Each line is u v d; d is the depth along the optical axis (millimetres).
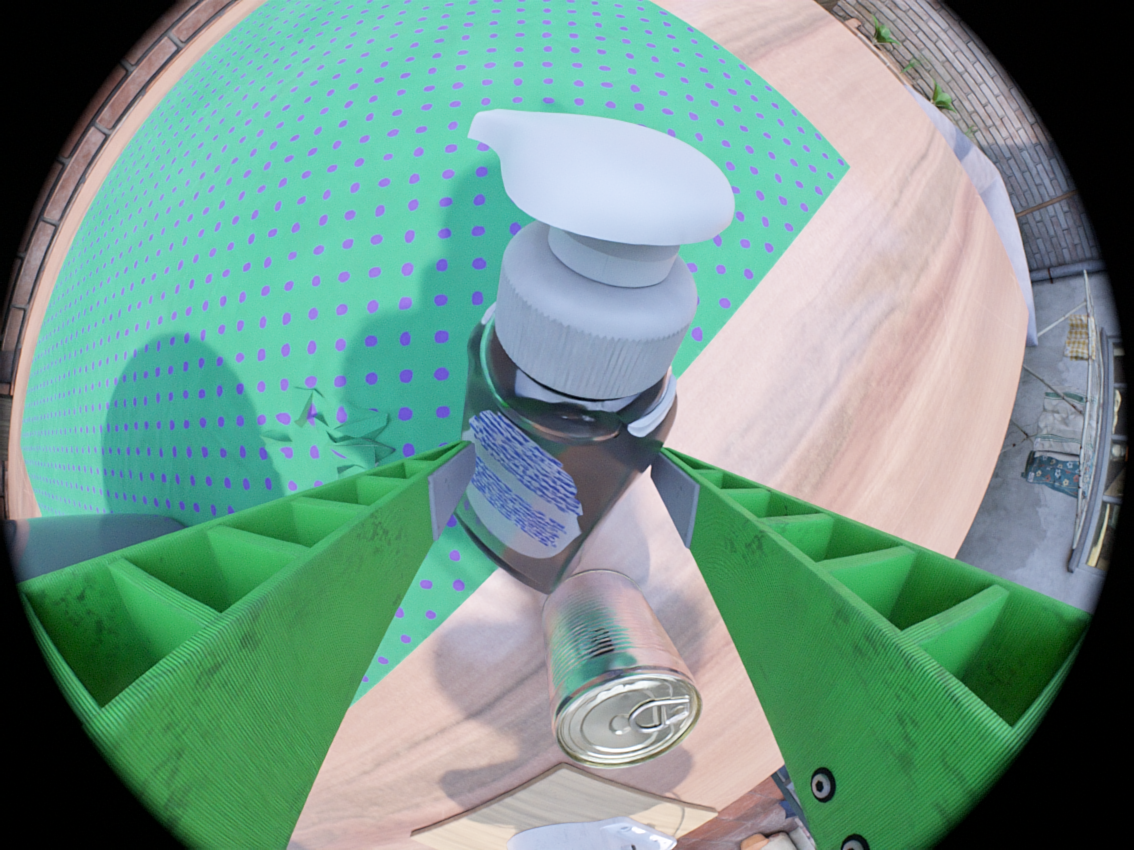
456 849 248
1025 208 842
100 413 197
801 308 248
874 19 773
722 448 249
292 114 203
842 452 259
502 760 252
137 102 231
